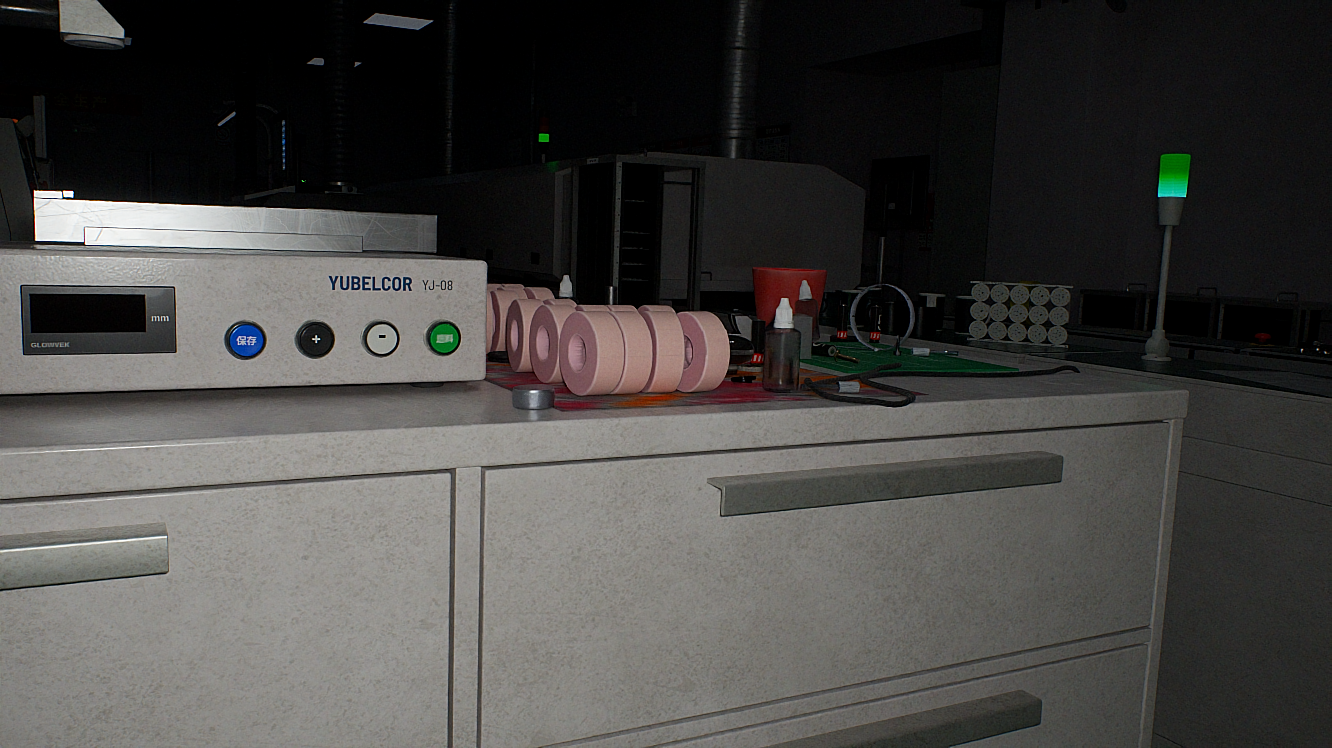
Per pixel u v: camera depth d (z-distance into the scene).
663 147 9.123
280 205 4.384
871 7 6.674
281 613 0.685
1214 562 2.024
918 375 1.096
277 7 10.096
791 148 7.475
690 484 0.815
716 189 4.427
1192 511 2.061
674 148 8.960
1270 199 4.451
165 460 0.638
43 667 0.625
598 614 0.793
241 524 0.666
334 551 0.696
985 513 0.964
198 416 0.720
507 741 0.772
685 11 8.742
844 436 0.873
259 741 0.689
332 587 0.698
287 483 0.679
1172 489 1.082
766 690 0.875
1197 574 2.056
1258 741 1.956
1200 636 2.054
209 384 0.788
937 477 0.897
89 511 0.626
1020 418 0.964
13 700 0.620
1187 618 2.077
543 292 1.234
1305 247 4.328
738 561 0.845
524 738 0.778
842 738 0.901
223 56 13.130
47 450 0.609
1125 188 5.020
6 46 12.965
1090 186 4.912
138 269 0.756
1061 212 4.979
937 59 6.827
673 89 8.956
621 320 0.861
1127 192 5.030
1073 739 1.061
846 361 1.192
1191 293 4.783
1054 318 2.638
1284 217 4.401
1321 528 1.844
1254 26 4.492
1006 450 0.966
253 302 0.794
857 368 1.126
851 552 0.898
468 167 13.851
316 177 14.898
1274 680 1.926
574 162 3.564
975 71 5.463
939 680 0.965
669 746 0.839
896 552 0.921
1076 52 4.878
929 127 7.171
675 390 0.923
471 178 5.647
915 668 0.949
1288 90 4.372
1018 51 5.182
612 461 0.783
